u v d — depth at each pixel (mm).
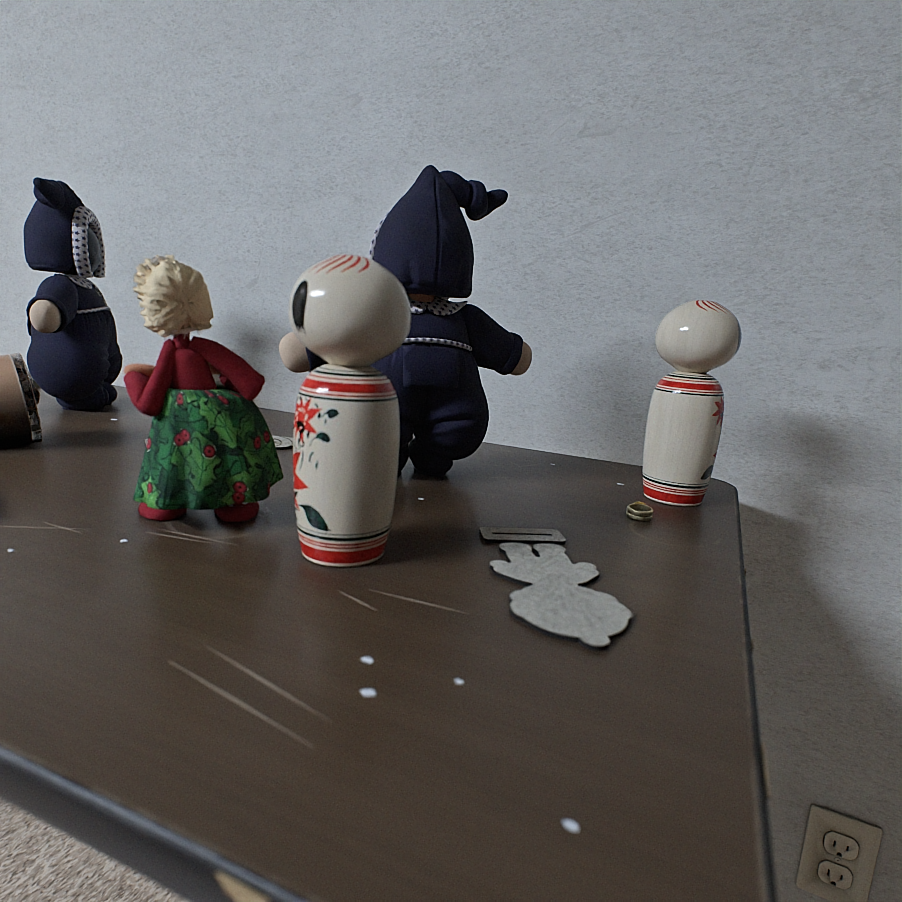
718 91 654
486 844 179
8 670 245
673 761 219
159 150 971
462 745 218
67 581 322
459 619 309
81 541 375
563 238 742
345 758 208
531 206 751
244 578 338
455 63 761
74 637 271
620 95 692
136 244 1024
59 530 390
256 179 907
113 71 980
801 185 638
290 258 906
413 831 181
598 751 221
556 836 183
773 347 672
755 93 642
